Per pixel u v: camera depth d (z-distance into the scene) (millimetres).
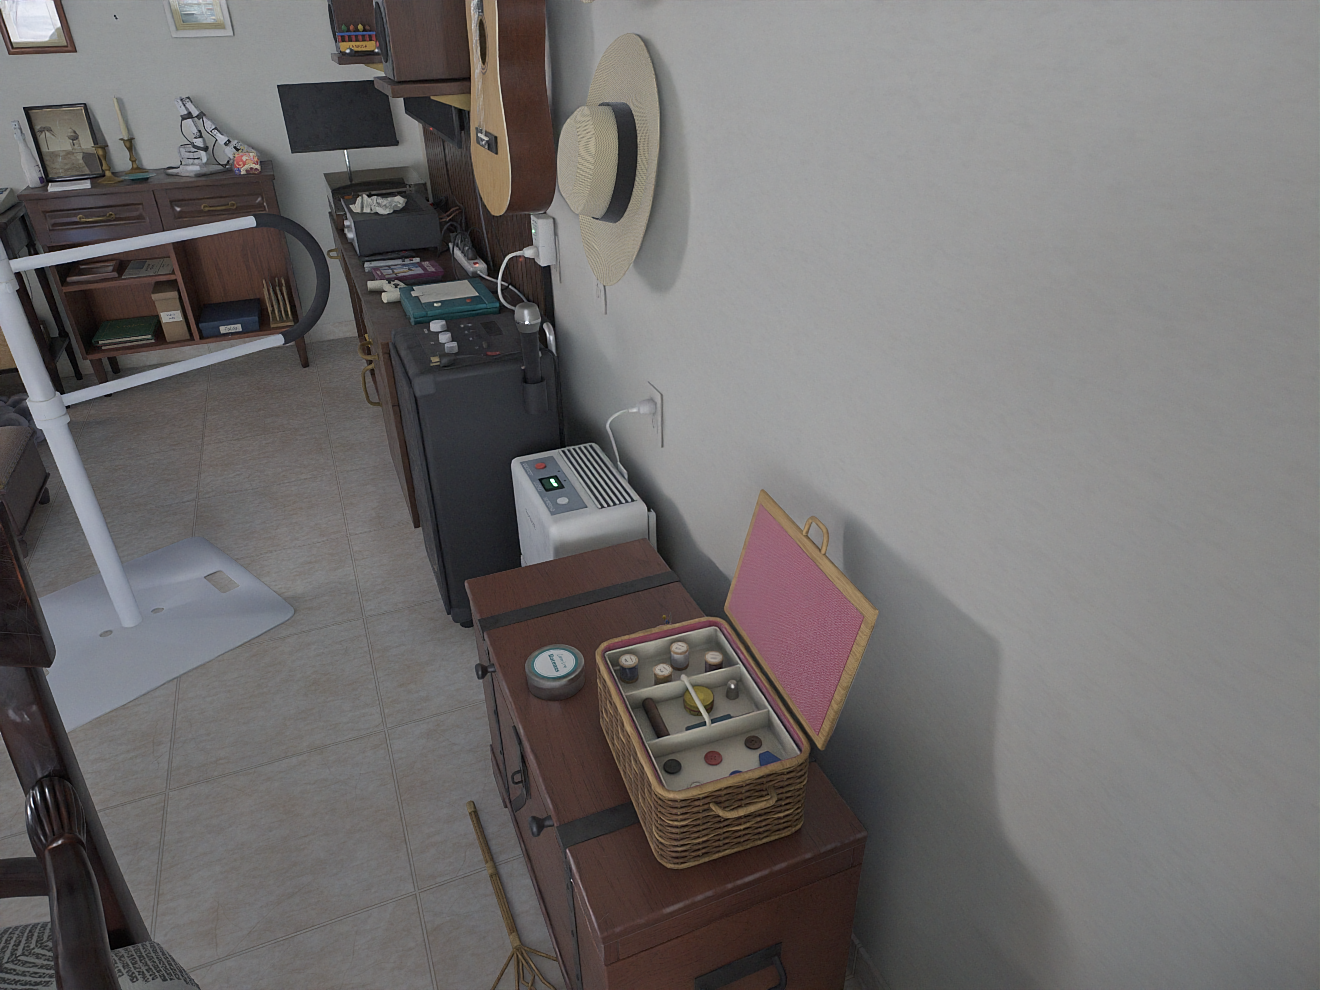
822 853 1025
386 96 3588
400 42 1936
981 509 883
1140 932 798
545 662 1269
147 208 3236
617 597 1464
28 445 2609
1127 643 744
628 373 1831
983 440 859
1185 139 606
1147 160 636
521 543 1957
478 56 1782
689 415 1562
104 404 3447
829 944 1136
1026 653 864
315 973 1402
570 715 1225
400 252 2843
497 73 1662
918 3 820
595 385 2077
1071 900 877
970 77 778
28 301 3204
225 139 3354
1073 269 717
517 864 1571
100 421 3305
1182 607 686
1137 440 693
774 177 1124
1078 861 856
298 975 1400
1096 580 762
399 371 1956
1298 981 658
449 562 2049
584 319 2050
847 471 1106
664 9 1321
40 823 847
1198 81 589
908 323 931
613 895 977
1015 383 804
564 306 2189
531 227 2221
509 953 1425
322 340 4051
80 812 871
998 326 809
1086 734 811
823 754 1337
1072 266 717
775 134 1101
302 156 3689
